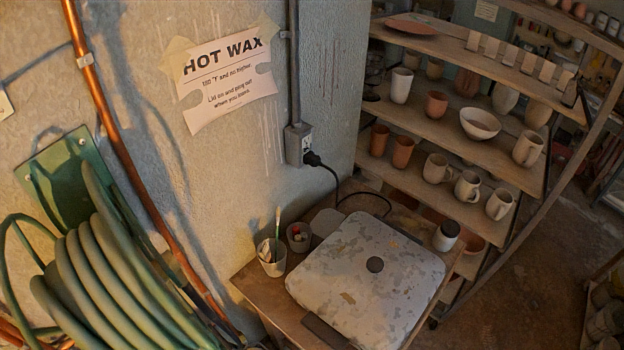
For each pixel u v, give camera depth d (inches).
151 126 15.62
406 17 39.06
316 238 34.89
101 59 11.17
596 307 47.79
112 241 8.60
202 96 17.62
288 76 23.05
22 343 10.86
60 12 8.22
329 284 24.88
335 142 34.82
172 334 8.85
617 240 66.44
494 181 41.92
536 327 50.94
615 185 74.51
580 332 47.40
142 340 7.92
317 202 38.89
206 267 26.45
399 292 24.17
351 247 27.68
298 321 27.33
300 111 26.66
